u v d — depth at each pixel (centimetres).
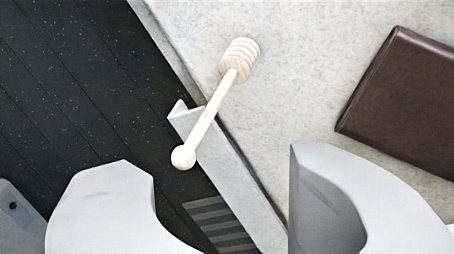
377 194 13.5
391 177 14.5
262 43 35.1
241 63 33.3
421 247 11.5
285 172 41.3
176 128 41.6
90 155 201.4
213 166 42.8
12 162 219.3
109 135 191.5
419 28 31.2
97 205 13.8
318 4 32.3
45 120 197.5
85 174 16.5
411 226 12.1
